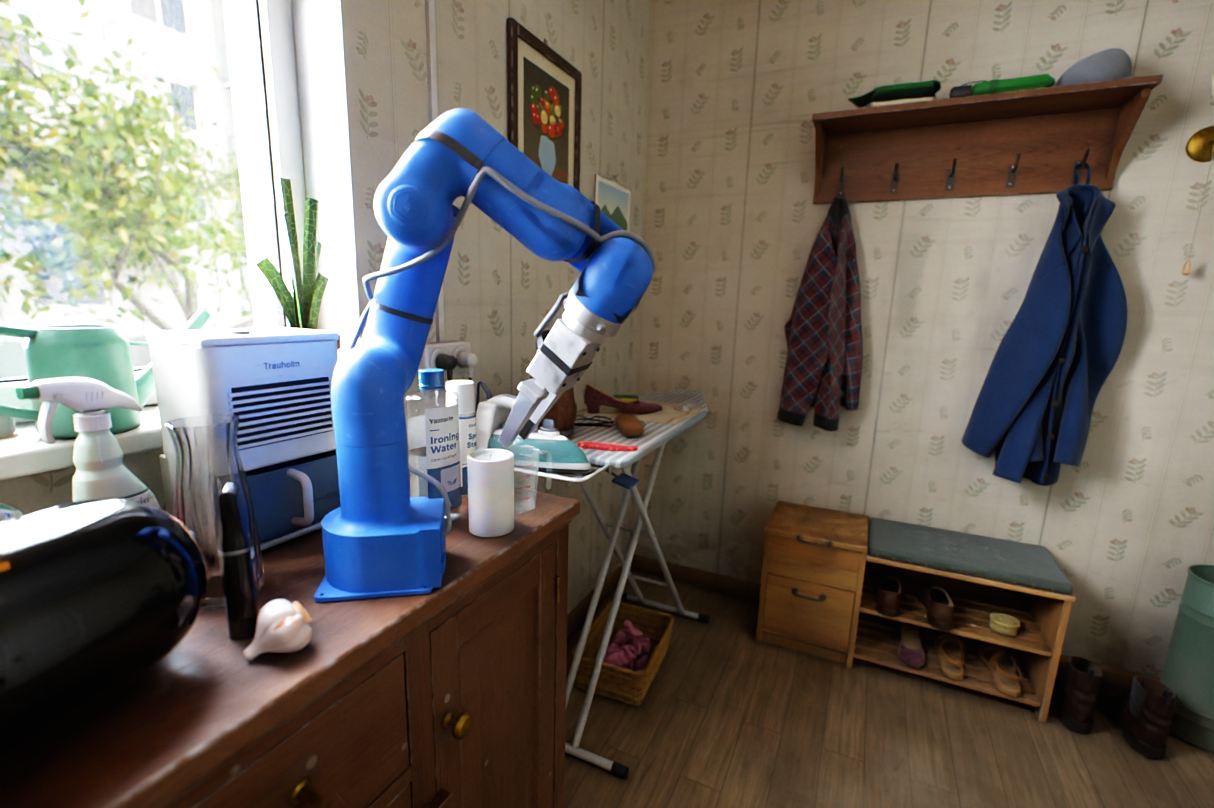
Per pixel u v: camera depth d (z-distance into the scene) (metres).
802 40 1.922
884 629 2.044
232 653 0.544
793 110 1.971
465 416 0.955
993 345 1.832
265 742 0.499
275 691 0.494
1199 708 1.585
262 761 0.499
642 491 2.493
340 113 1.013
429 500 0.750
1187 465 1.672
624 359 2.271
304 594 0.654
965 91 1.625
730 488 2.311
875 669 1.904
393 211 0.590
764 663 1.922
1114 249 1.661
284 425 0.748
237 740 0.457
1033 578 1.622
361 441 0.634
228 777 0.471
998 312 1.811
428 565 0.667
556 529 0.917
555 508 0.941
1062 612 1.608
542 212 0.614
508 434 0.764
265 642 0.529
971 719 1.684
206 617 0.603
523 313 1.583
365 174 1.057
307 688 0.513
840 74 1.890
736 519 2.322
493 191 0.608
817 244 1.949
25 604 0.384
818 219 1.995
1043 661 1.701
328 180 1.054
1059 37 1.634
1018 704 1.753
